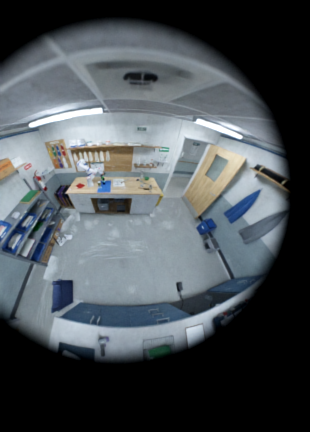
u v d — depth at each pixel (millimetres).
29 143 1341
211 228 1503
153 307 779
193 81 218
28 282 1007
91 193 1852
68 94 411
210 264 1216
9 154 978
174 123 1415
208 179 1743
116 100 656
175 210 2484
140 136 1662
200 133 1450
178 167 3739
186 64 137
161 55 128
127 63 217
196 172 2184
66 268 1361
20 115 511
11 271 813
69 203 2461
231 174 1153
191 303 764
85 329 380
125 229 2099
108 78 282
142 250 1687
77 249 1690
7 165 837
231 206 1245
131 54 140
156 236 1914
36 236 1299
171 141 1668
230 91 168
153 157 1955
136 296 1038
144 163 1944
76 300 956
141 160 2025
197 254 1446
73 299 962
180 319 403
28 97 292
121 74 301
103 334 359
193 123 1346
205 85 204
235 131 751
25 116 592
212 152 1547
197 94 307
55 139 1679
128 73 289
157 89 348
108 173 2297
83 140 1613
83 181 2194
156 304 858
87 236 1945
